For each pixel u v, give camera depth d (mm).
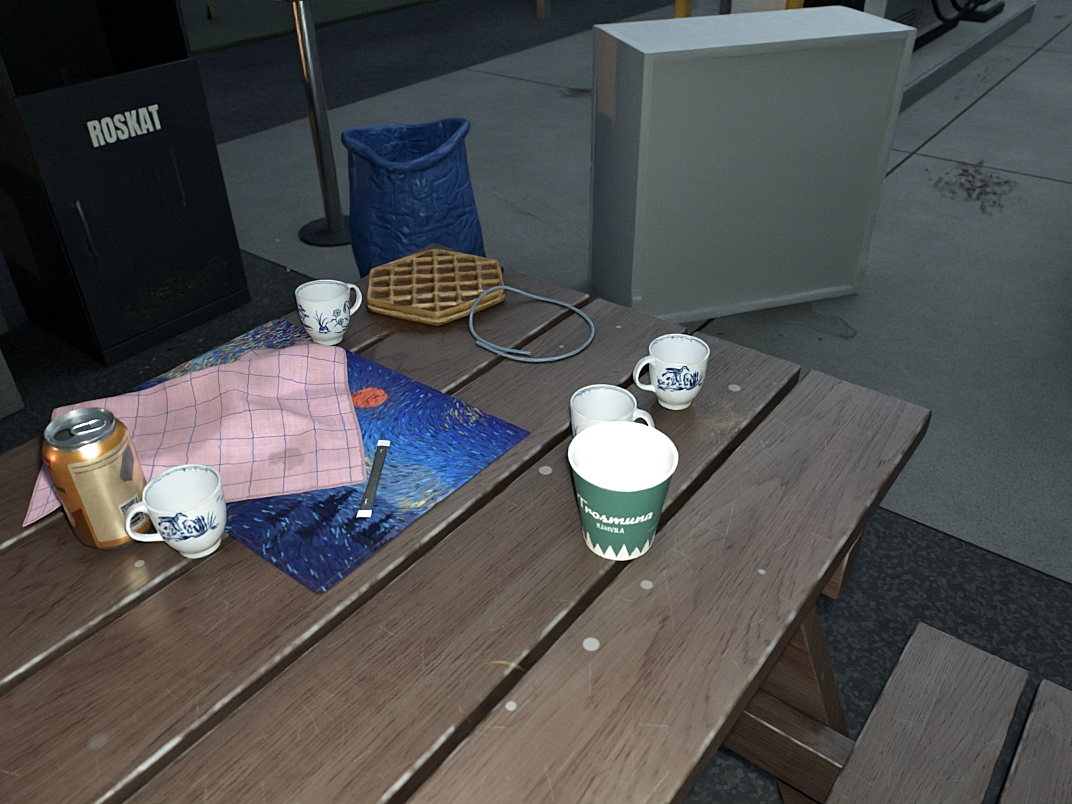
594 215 2580
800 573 714
